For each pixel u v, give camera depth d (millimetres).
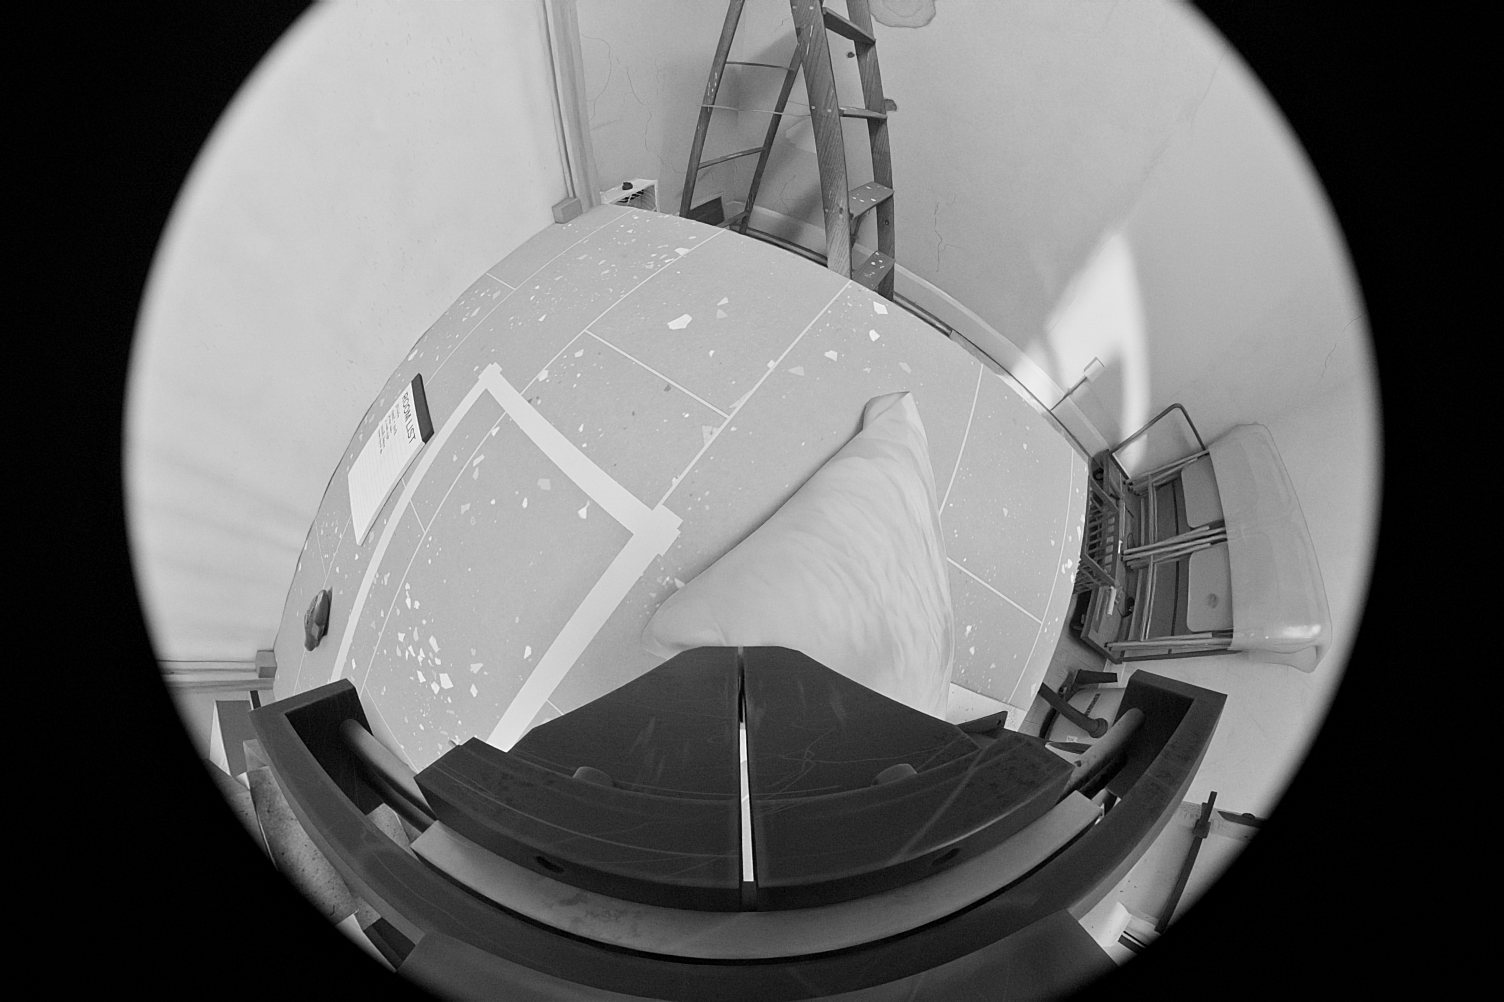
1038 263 821
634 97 589
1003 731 140
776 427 267
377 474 206
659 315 310
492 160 220
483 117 149
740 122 1030
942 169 792
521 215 347
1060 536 240
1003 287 1041
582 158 330
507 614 190
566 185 376
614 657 190
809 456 259
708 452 256
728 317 312
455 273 304
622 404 268
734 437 262
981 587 221
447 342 296
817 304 329
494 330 302
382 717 94
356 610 139
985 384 308
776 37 513
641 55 431
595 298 320
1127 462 981
